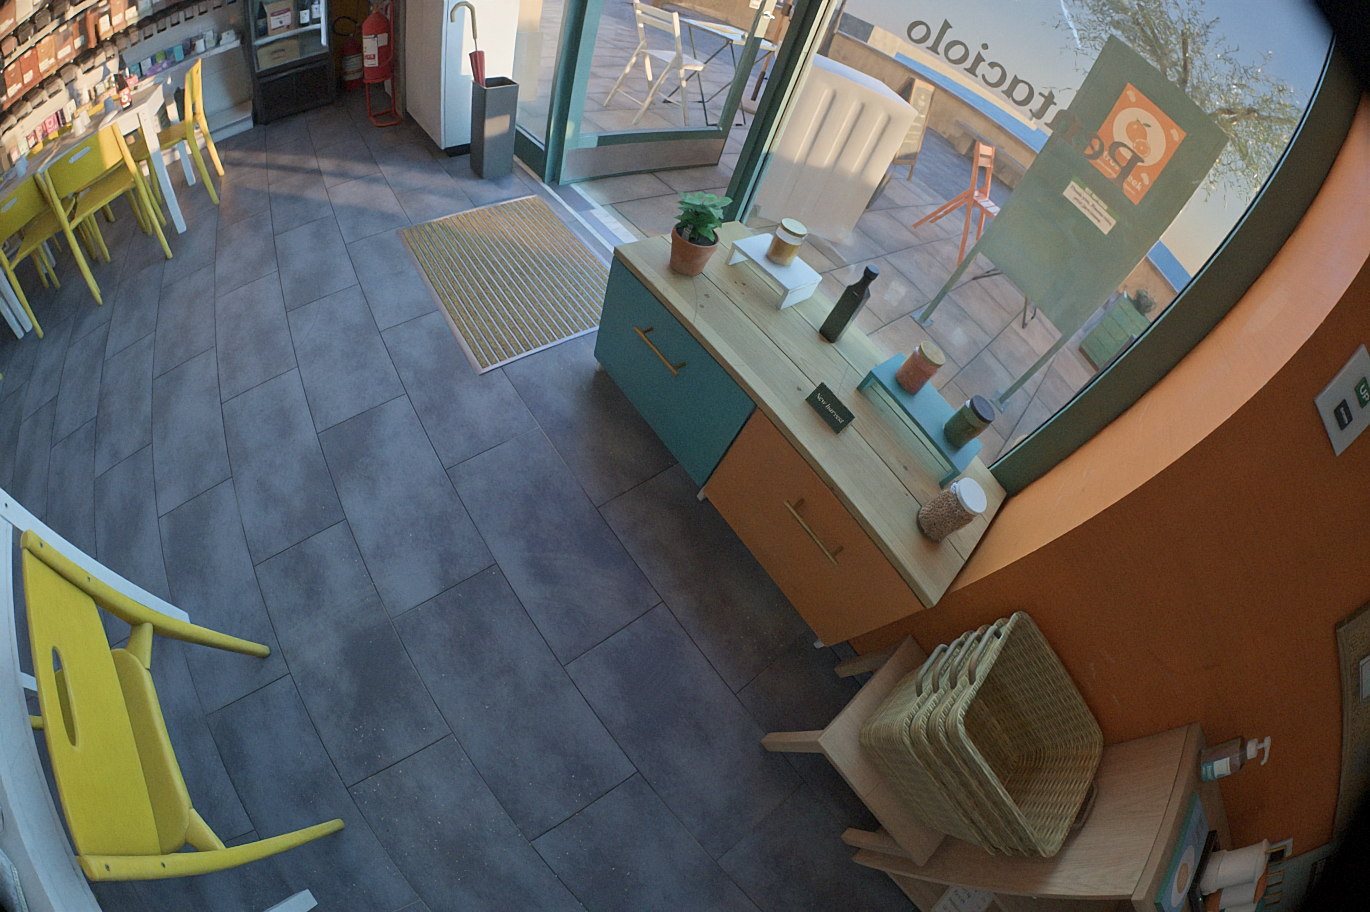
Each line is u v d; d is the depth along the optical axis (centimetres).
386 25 175.2
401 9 170.5
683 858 83.1
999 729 70.4
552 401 142.0
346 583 99.8
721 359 99.6
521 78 254.5
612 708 100.1
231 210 161.3
